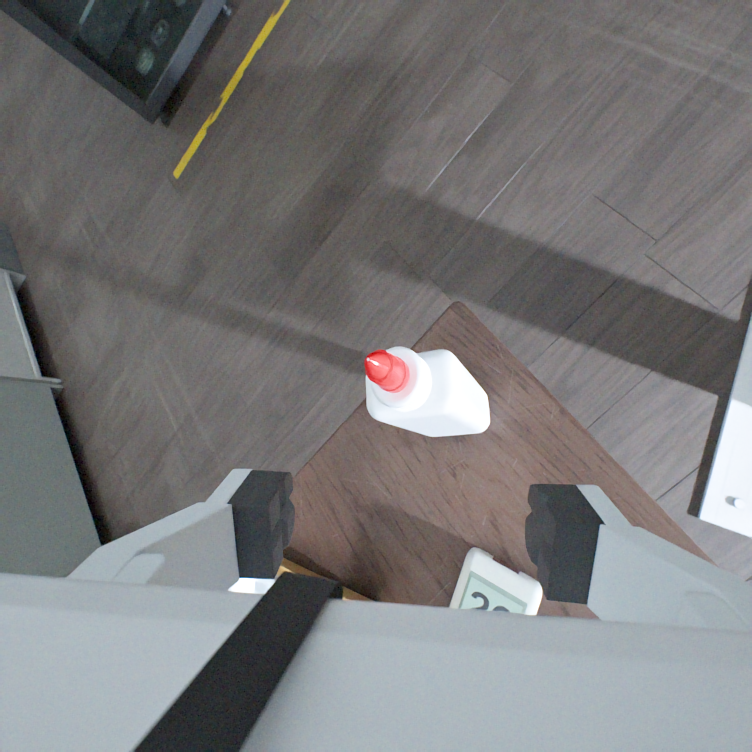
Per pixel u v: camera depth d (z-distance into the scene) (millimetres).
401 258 1163
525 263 1000
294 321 1321
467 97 1126
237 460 1364
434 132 1162
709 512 768
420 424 221
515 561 264
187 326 1568
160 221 1733
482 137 1091
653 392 844
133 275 1779
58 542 1457
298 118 1423
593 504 83
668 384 834
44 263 2180
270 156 1466
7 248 2314
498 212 1046
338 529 327
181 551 75
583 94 982
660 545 70
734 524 750
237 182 1533
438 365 190
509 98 1069
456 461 289
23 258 2305
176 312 1609
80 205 2073
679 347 832
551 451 261
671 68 900
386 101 1254
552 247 973
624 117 933
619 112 939
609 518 78
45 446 1669
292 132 1428
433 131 1164
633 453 848
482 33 1128
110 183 1962
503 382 281
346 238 1263
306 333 1292
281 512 97
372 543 312
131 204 1854
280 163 1438
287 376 1307
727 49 855
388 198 1208
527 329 977
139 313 1724
